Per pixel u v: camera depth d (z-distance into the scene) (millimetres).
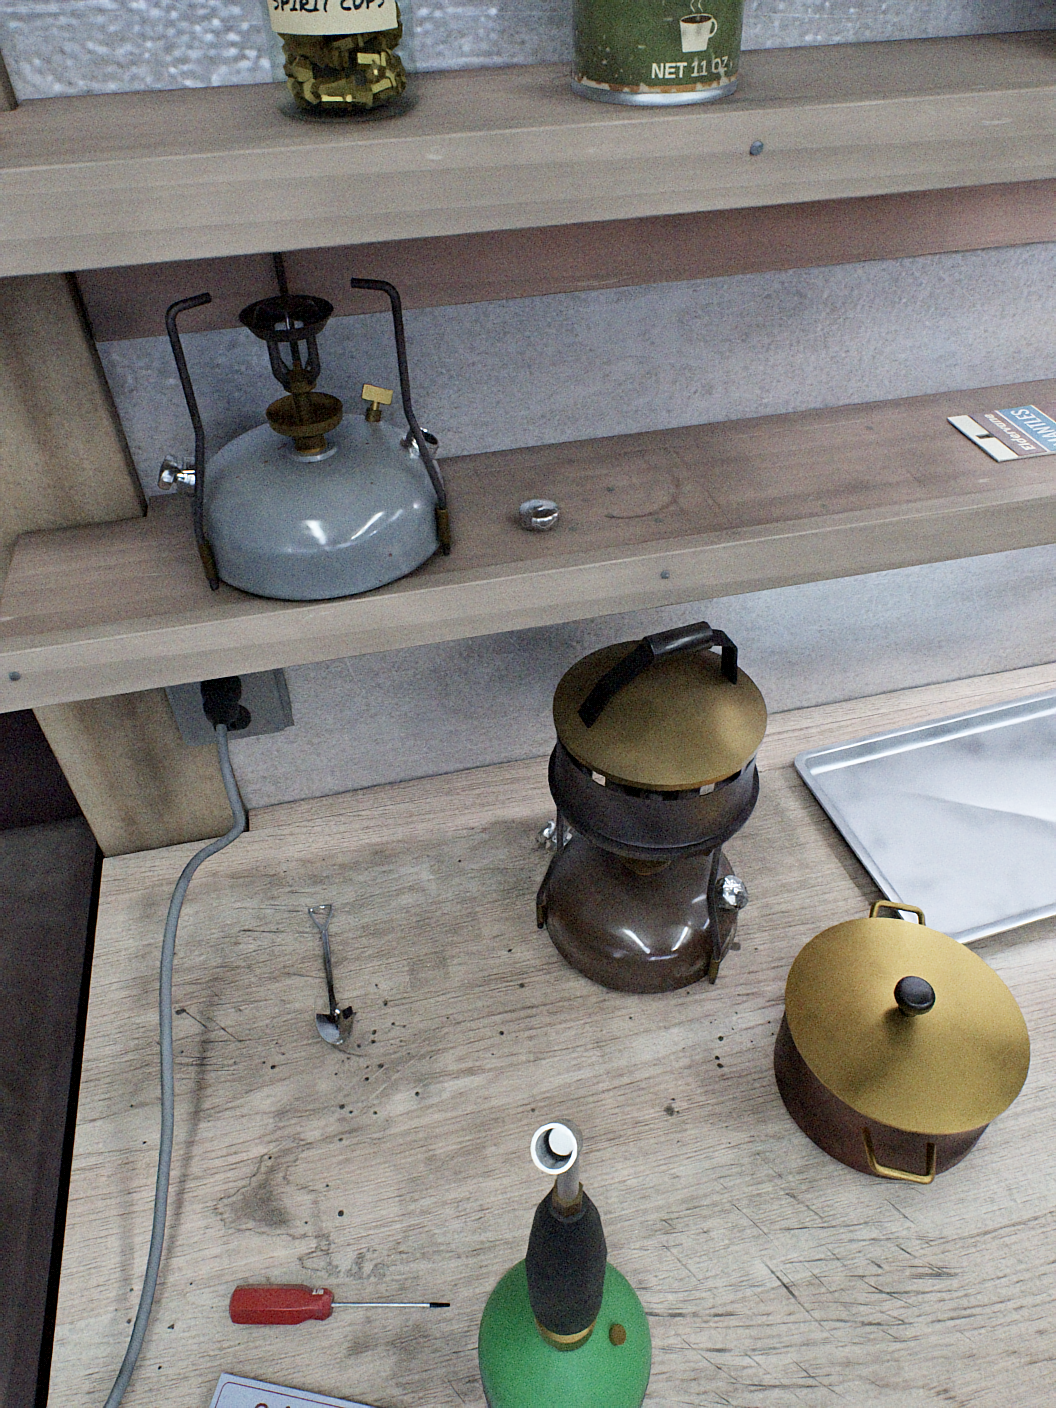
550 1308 462
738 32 549
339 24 497
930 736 1073
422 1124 778
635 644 786
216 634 650
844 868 955
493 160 500
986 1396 641
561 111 543
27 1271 760
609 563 687
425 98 572
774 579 732
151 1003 861
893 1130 684
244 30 593
